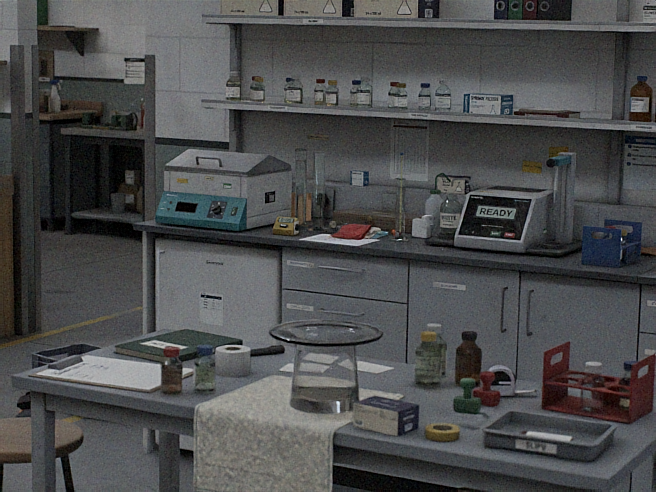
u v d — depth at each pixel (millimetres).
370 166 5690
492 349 4830
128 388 3201
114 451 5647
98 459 5543
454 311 4880
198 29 6015
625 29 4891
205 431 3056
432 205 5450
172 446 3789
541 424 2936
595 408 3100
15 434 3697
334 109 5469
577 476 2672
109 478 5320
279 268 5244
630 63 5153
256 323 5313
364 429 2931
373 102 5666
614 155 5172
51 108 11114
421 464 2867
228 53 5959
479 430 2938
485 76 5425
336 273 5082
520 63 5352
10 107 7463
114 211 11214
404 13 5302
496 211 4937
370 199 5574
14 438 3661
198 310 5431
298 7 5515
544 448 2773
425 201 5462
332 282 5095
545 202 4993
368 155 5688
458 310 4872
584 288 4646
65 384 3242
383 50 5616
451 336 4897
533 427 2942
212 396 3162
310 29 5760
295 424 2953
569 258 4817
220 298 5375
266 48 5869
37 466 3349
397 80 5604
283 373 3375
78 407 3274
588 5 5200
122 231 11279
